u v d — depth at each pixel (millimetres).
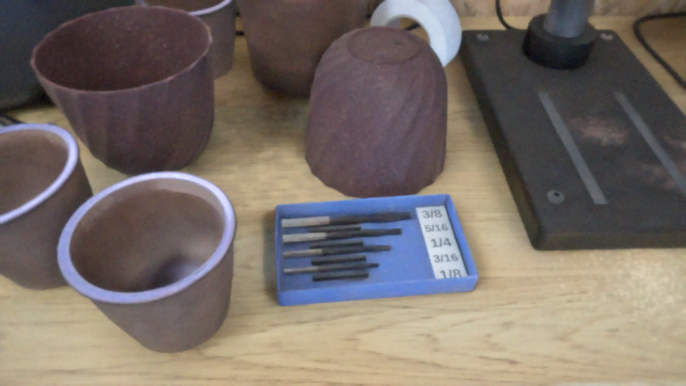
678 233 460
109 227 391
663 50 743
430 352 405
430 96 471
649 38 767
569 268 465
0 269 400
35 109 619
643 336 417
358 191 517
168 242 434
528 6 822
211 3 678
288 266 457
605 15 838
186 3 677
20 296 435
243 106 630
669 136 546
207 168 550
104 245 390
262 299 436
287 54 603
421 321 424
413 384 386
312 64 613
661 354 406
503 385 387
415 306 434
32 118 607
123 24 533
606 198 479
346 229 484
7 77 564
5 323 416
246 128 600
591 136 544
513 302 438
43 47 474
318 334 414
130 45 547
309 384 385
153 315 337
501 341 412
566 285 451
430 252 464
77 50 514
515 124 556
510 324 423
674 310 435
